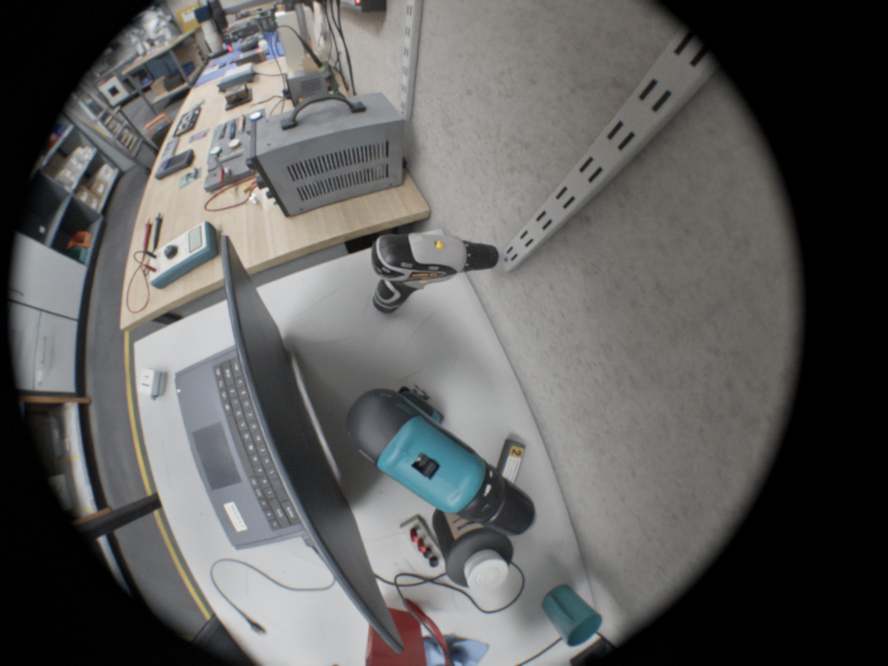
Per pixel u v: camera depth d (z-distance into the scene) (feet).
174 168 1.422
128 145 4.603
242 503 0.777
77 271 2.853
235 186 1.423
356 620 0.639
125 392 2.822
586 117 0.371
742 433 0.189
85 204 3.069
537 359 0.928
